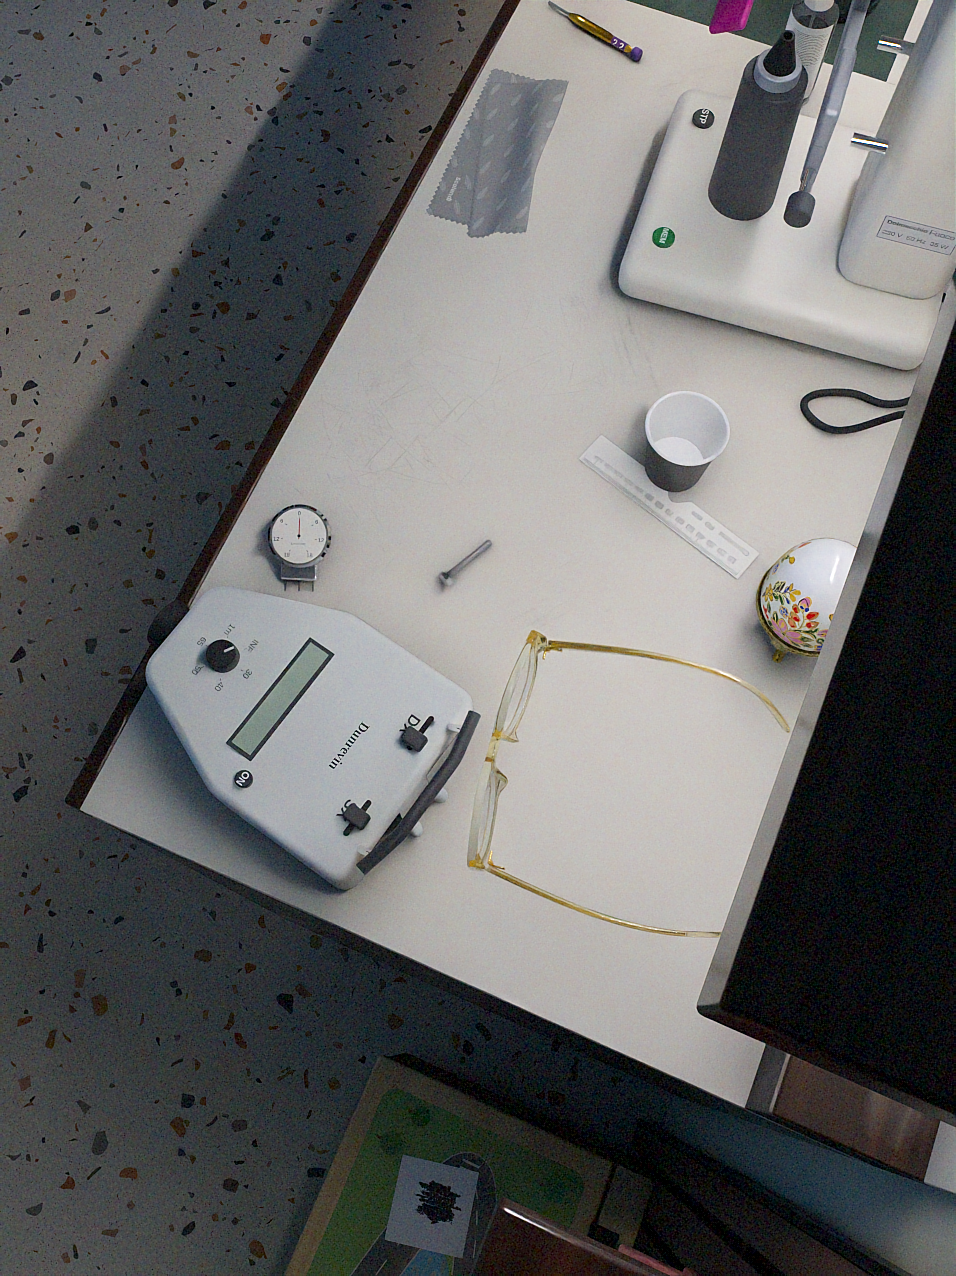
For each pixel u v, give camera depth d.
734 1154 1.103
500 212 0.962
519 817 0.804
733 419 0.905
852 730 0.237
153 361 1.969
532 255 0.957
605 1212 1.254
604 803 0.806
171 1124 1.574
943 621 0.245
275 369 1.961
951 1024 0.218
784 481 0.887
